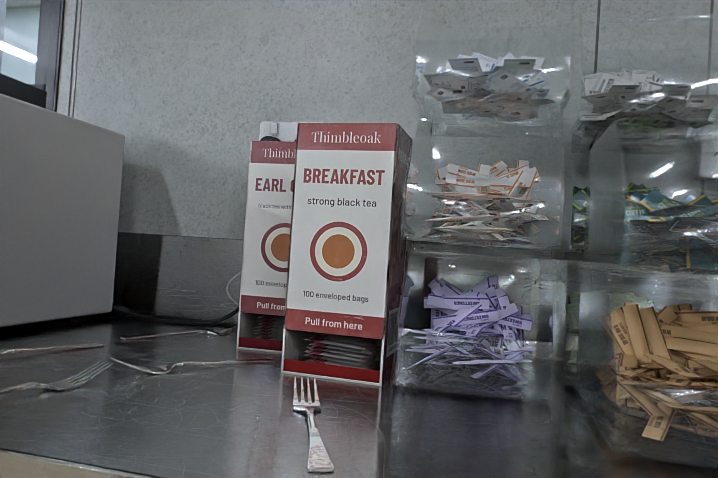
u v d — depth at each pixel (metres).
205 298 0.975
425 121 0.909
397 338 0.669
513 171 0.723
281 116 0.969
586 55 0.854
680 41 0.822
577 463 0.407
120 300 1.015
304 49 0.963
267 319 0.796
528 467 0.393
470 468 0.384
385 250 0.606
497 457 0.409
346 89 0.943
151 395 0.511
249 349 0.758
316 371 0.622
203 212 0.998
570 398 0.603
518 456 0.414
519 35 0.879
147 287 1.003
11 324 0.750
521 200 0.618
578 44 0.857
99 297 0.913
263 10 0.984
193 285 0.982
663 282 0.805
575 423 0.509
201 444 0.396
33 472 0.355
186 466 0.356
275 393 0.545
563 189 0.855
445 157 0.899
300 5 0.968
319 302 0.624
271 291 0.754
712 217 0.457
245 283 0.762
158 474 0.341
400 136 0.621
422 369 0.704
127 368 0.608
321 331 0.622
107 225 0.922
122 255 1.018
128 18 1.049
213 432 0.423
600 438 0.470
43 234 0.793
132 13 1.047
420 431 0.457
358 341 0.638
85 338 0.765
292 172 0.754
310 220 0.631
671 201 0.547
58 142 0.810
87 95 1.064
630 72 0.769
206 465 0.360
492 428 0.478
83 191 0.864
